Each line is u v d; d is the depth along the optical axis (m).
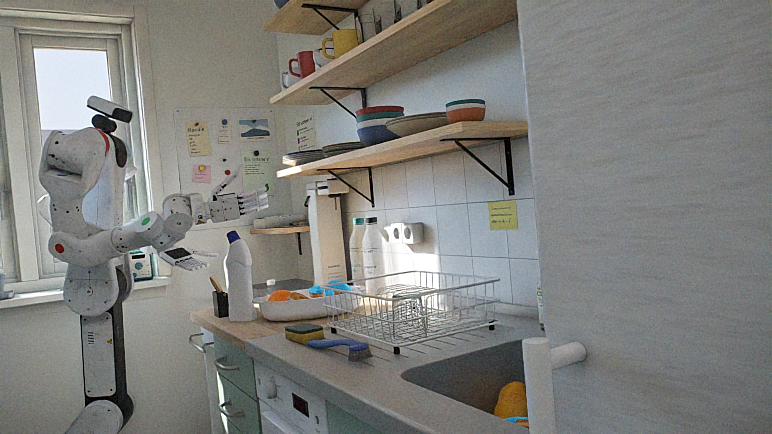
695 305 0.405
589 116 0.468
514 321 1.425
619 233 0.454
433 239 1.773
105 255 1.669
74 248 1.654
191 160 2.506
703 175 0.392
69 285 1.756
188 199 1.675
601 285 0.474
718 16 0.373
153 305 2.422
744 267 0.374
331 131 2.328
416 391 0.965
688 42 0.392
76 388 2.265
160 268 2.428
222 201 1.653
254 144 2.653
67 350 2.253
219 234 2.573
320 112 2.399
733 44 0.367
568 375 0.513
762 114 0.356
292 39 2.579
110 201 1.822
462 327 1.332
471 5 1.269
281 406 1.333
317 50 1.839
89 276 1.764
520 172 1.430
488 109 1.524
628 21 0.430
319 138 2.430
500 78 1.475
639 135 0.431
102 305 1.771
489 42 1.497
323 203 2.196
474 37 1.527
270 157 2.691
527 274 1.441
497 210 1.513
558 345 0.520
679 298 0.415
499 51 1.469
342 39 1.734
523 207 1.432
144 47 2.416
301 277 2.741
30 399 2.183
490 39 1.493
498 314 1.526
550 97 0.502
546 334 0.533
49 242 1.671
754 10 0.354
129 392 1.966
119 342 1.878
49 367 2.219
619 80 0.441
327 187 2.090
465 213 1.629
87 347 1.816
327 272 2.198
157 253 2.016
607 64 0.449
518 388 1.168
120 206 1.896
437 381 1.133
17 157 2.245
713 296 0.394
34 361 2.194
